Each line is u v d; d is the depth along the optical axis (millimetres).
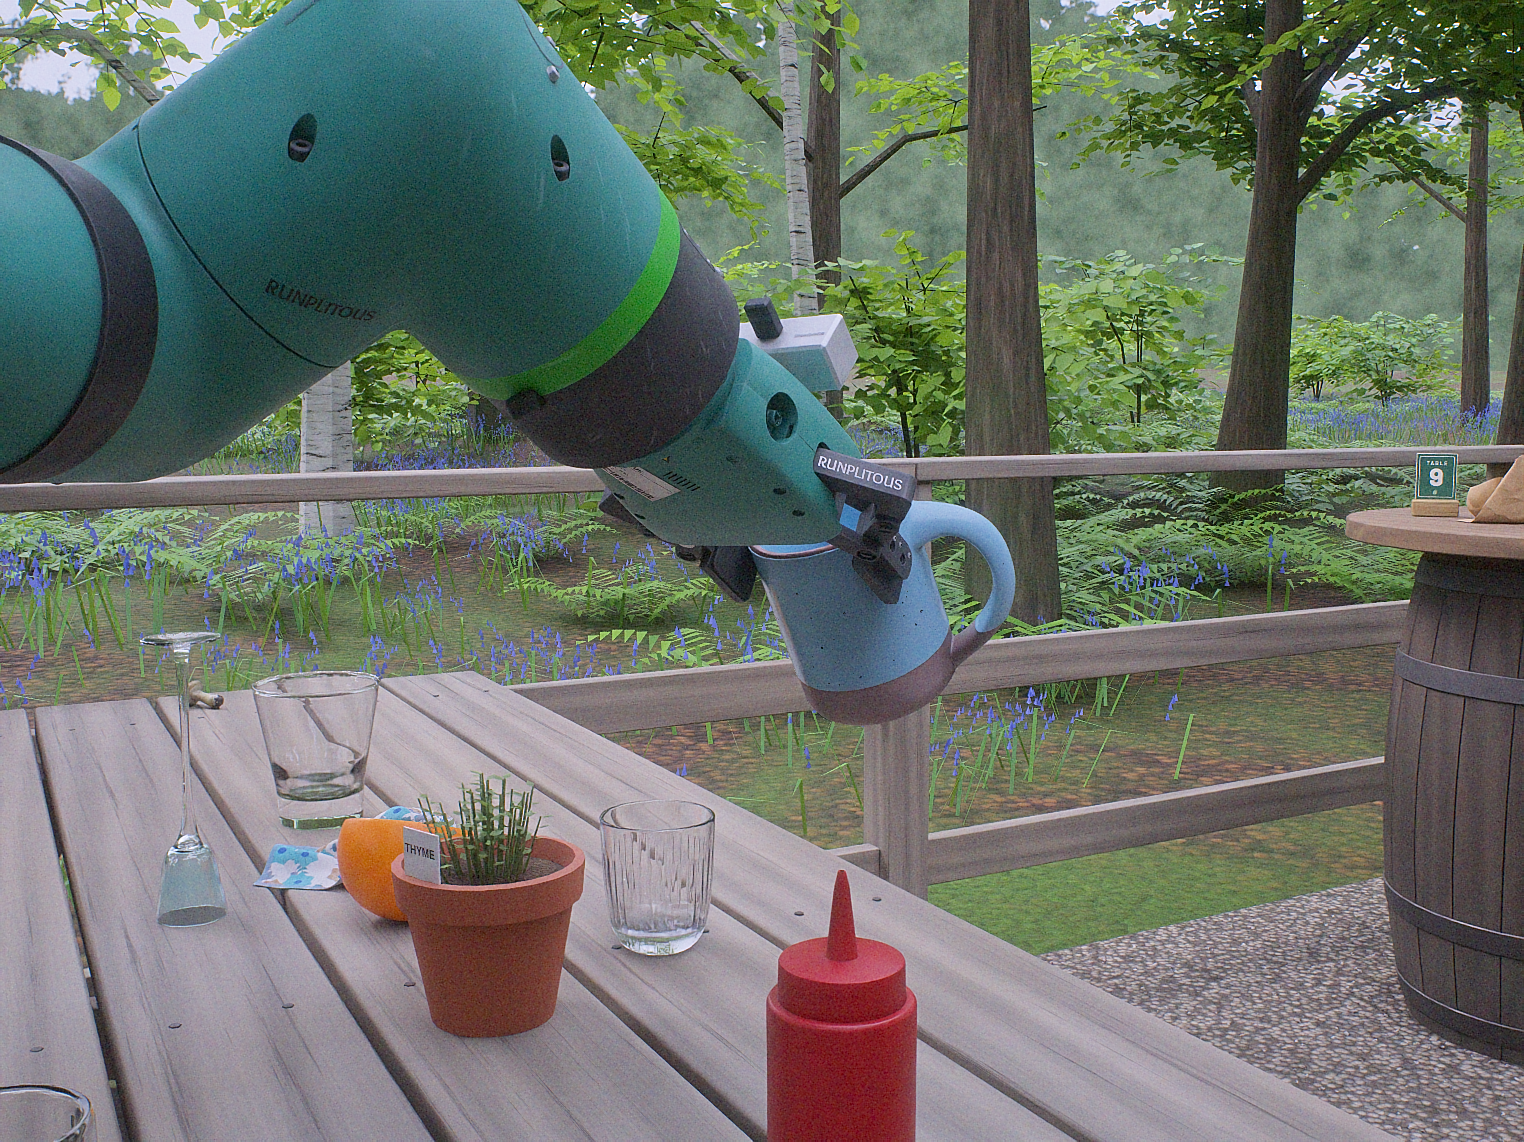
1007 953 1037
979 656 2829
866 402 11254
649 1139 773
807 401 632
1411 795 2626
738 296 12143
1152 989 2887
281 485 2160
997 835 2892
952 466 2708
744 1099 819
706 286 566
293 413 15038
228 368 488
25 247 404
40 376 416
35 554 8308
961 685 2816
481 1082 839
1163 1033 902
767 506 639
